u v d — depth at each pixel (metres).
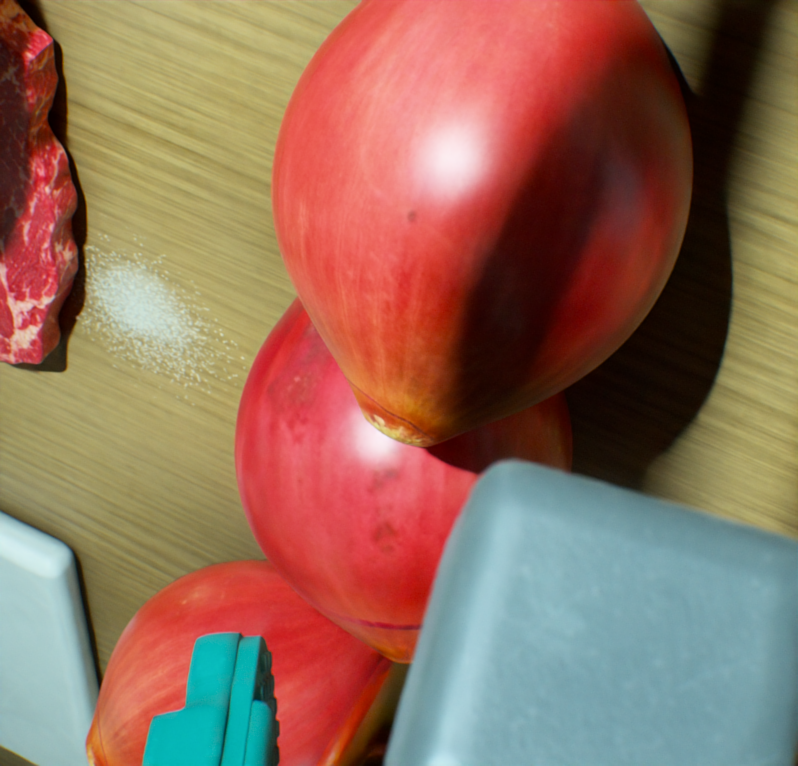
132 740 0.475
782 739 0.110
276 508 0.353
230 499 0.505
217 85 0.380
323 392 0.346
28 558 0.570
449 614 0.111
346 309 0.286
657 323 0.366
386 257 0.276
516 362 0.285
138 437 0.505
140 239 0.434
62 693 0.634
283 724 0.468
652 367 0.377
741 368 0.364
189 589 0.485
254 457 0.356
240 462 0.363
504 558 0.111
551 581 0.111
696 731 0.109
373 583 0.351
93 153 0.418
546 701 0.109
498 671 0.109
